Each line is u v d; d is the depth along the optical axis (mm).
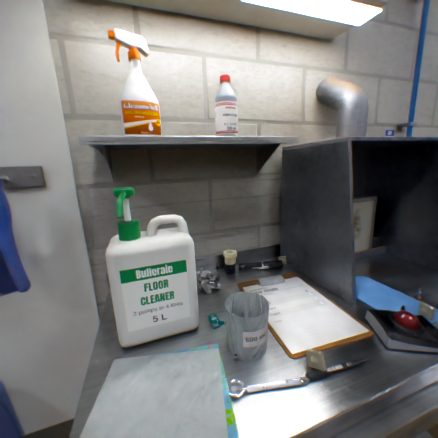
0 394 734
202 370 450
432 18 1042
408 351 478
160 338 533
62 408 811
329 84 857
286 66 855
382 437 373
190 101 765
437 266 810
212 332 556
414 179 848
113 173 720
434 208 800
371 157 996
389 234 959
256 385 408
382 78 1014
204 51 748
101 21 644
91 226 739
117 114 702
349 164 598
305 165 755
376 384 410
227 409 376
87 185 713
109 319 620
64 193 686
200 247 879
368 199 907
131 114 598
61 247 711
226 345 514
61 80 641
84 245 732
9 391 742
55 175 669
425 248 839
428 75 1103
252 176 896
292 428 348
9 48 584
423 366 442
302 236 811
